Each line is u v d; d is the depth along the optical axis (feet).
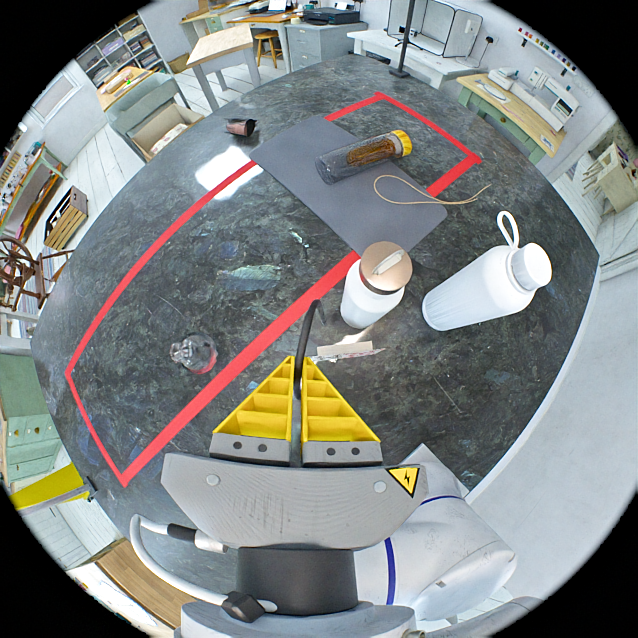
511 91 2.198
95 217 4.932
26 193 4.331
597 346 2.845
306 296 1.571
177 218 1.713
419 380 1.469
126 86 2.406
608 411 1.750
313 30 3.037
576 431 2.240
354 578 0.195
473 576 0.415
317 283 1.580
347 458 0.362
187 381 1.526
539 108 1.991
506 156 1.710
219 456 0.342
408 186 1.649
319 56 3.938
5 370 1.946
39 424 2.596
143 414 1.501
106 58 2.720
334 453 0.366
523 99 2.132
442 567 0.499
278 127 1.812
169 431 1.478
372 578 0.531
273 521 0.241
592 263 1.511
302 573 0.175
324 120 1.789
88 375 1.563
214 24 3.519
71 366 1.584
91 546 3.299
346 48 3.912
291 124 1.812
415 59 2.419
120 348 1.582
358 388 1.480
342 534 0.234
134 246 1.705
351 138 1.740
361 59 2.028
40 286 3.314
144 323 1.599
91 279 1.696
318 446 0.376
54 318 1.677
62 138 4.393
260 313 1.569
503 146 1.733
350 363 1.504
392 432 1.430
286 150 1.742
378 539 0.231
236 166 1.758
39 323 1.691
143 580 1.217
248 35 2.704
